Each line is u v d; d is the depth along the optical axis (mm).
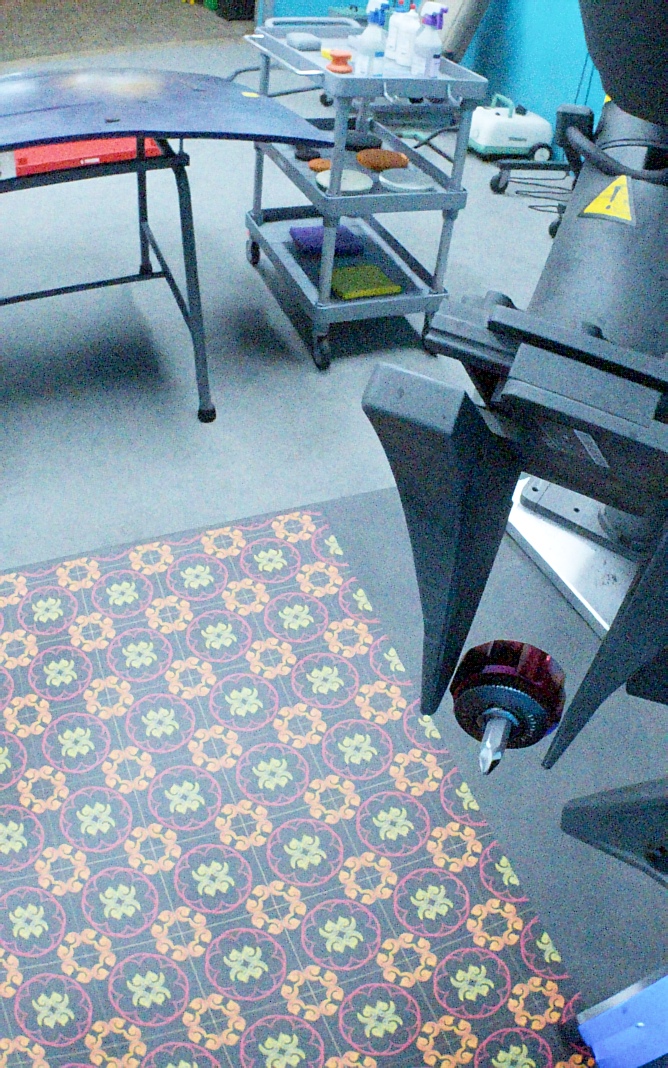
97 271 2730
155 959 411
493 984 417
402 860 473
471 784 518
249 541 650
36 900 425
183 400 2232
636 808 185
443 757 528
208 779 501
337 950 427
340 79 1761
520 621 621
